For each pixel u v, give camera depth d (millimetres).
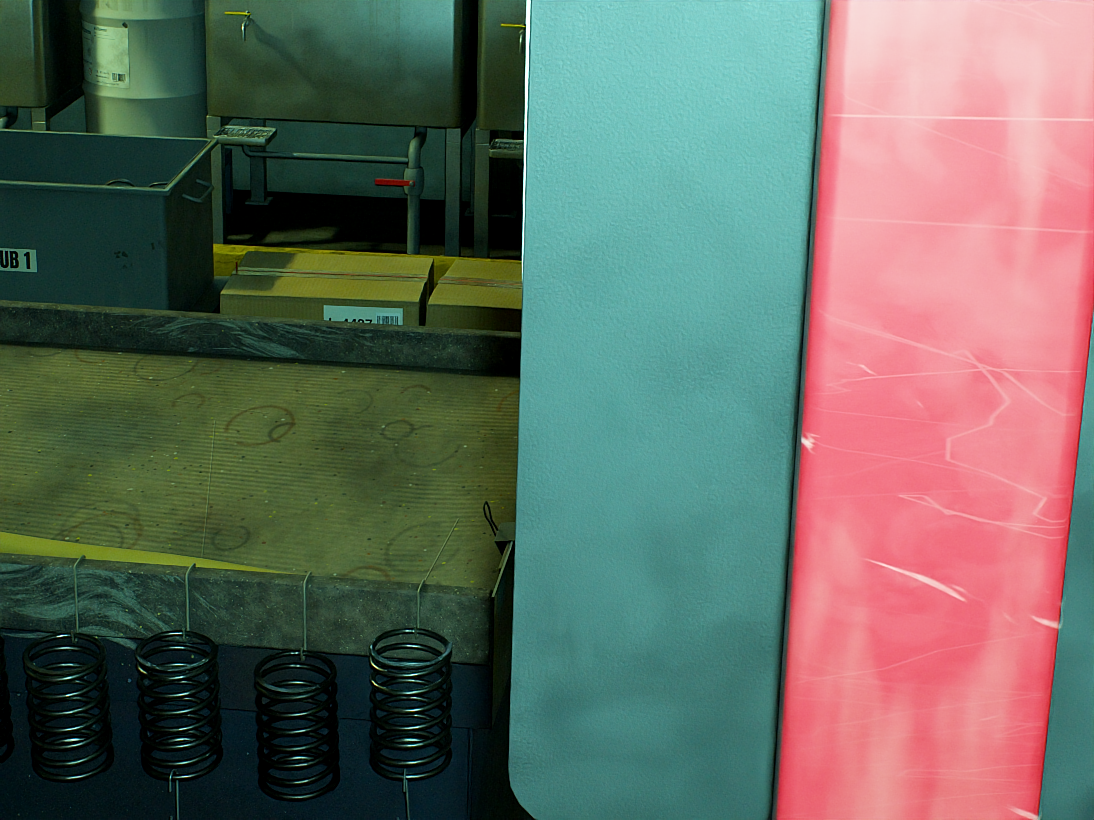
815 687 673
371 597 2337
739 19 713
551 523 776
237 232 6716
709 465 763
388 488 2716
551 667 795
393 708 2284
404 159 6335
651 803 808
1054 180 617
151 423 2900
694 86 721
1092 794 789
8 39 6385
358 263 4666
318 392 3025
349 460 2798
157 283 4533
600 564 780
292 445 2841
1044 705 669
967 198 621
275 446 2836
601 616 786
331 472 2759
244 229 6748
